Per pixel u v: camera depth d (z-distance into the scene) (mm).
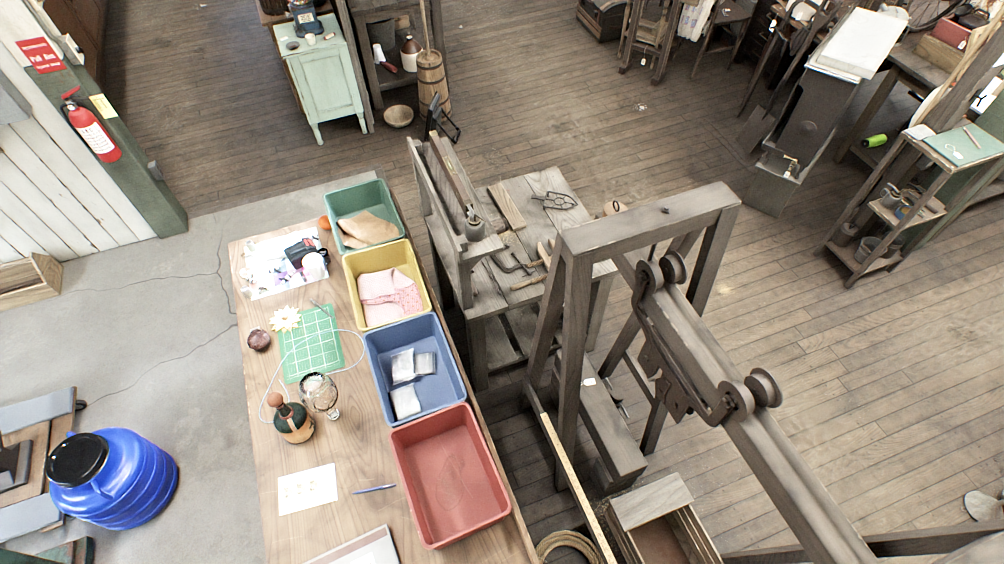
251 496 2537
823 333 2972
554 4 5140
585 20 4791
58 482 2122
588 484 2530
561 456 2114
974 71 2312
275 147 4013
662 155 3855
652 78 4307
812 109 2807
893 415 2689
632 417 2716
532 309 2849
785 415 2703
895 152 2629
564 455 2116
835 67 2641
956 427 2646
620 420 2293
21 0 2327
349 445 1788
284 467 1751
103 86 4489
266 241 2324
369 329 1889
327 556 1569
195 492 2554
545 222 2457
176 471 2567
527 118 4141
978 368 2827
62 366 2971
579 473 2560
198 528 2460
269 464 1758
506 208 2489
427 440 1785
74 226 3241
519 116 4157
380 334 1905
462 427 1809
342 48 3507
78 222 3231
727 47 4265
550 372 2874
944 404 2717
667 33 4032
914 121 2648
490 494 1680
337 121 4177
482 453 1684
